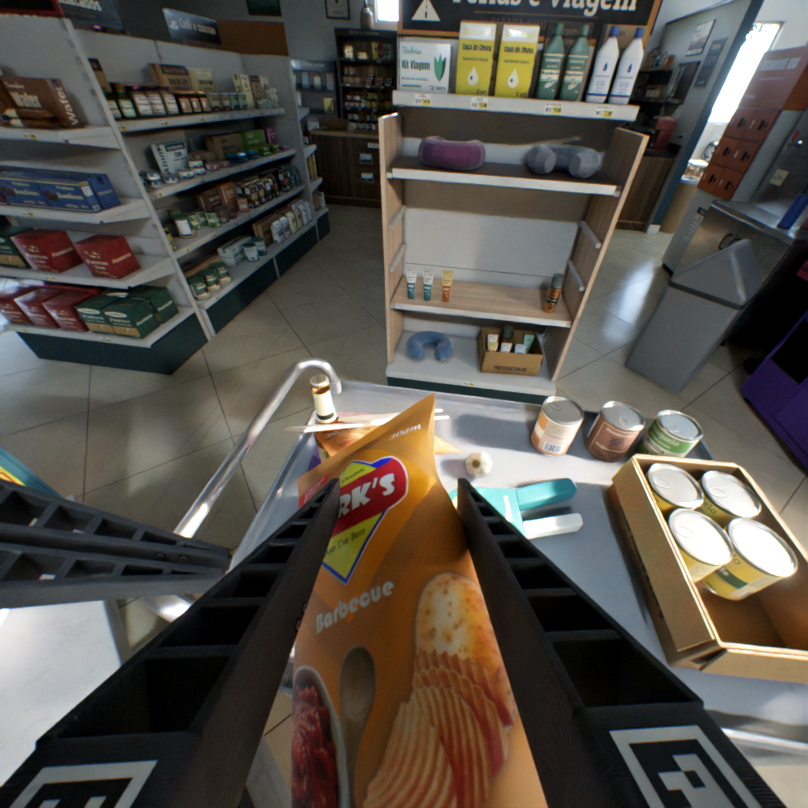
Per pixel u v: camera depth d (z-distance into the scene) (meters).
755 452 1.841
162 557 0.127
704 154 5.703
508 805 0.092
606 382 2.233
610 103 1.146
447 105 1.184
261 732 0.073
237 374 2.120
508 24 1.080
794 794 0.928
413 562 0.133
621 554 0.529
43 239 1.674
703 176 3.257
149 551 0.123
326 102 5.877
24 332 1.967
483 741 0.098
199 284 2.206
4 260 1.754
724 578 0.466
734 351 2.589
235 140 2.685
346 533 0.152
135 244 1.957
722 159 3.031
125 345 1.966
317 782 0.110
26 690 0.453
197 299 2.257
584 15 1.173
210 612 0.077
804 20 4.727
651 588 0.469
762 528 0.467
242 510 1.459
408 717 0.104
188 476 1.570
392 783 0.100
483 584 0.114
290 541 0.105
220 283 2.451
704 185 3.227
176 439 1.724
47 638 0.495
